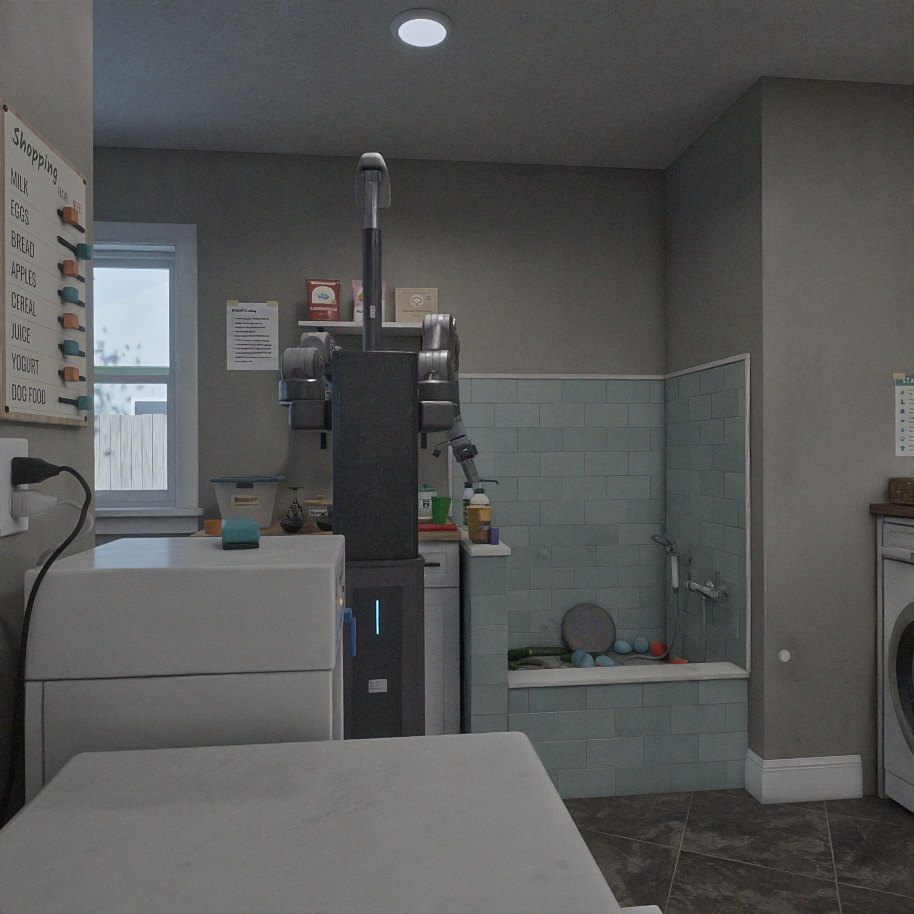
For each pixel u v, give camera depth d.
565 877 0.537
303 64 2.315
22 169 0.860
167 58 2.274
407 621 1.812
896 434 2.454
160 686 0.815
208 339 2.969
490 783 0.690
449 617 2.562
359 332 2.970
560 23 2.100
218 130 2.784
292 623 0.832
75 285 1.013
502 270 3.109
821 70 2.365
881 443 2.449
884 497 2.451
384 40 2.182
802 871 2.002
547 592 3.124
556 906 0.502
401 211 3.059
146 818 0.626
